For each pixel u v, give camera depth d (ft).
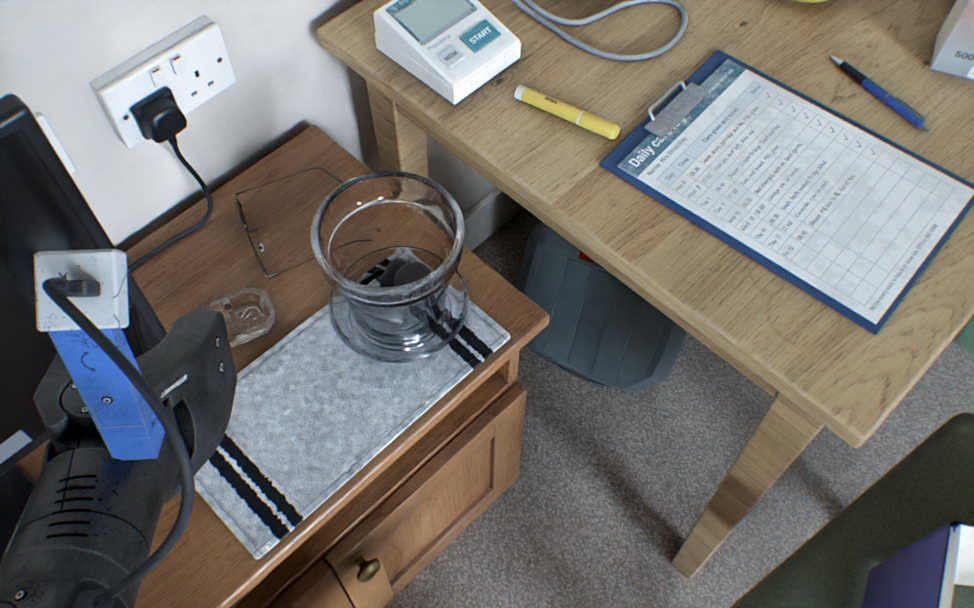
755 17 3.461
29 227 2.225
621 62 3.341
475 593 4.681
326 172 3.589
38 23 2.691
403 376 3.154
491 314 3.299
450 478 3.938
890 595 2.928
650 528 4.852
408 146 3.932
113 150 3.207
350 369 3.172
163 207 3.576
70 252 1.300
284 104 3.710
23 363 2.527
